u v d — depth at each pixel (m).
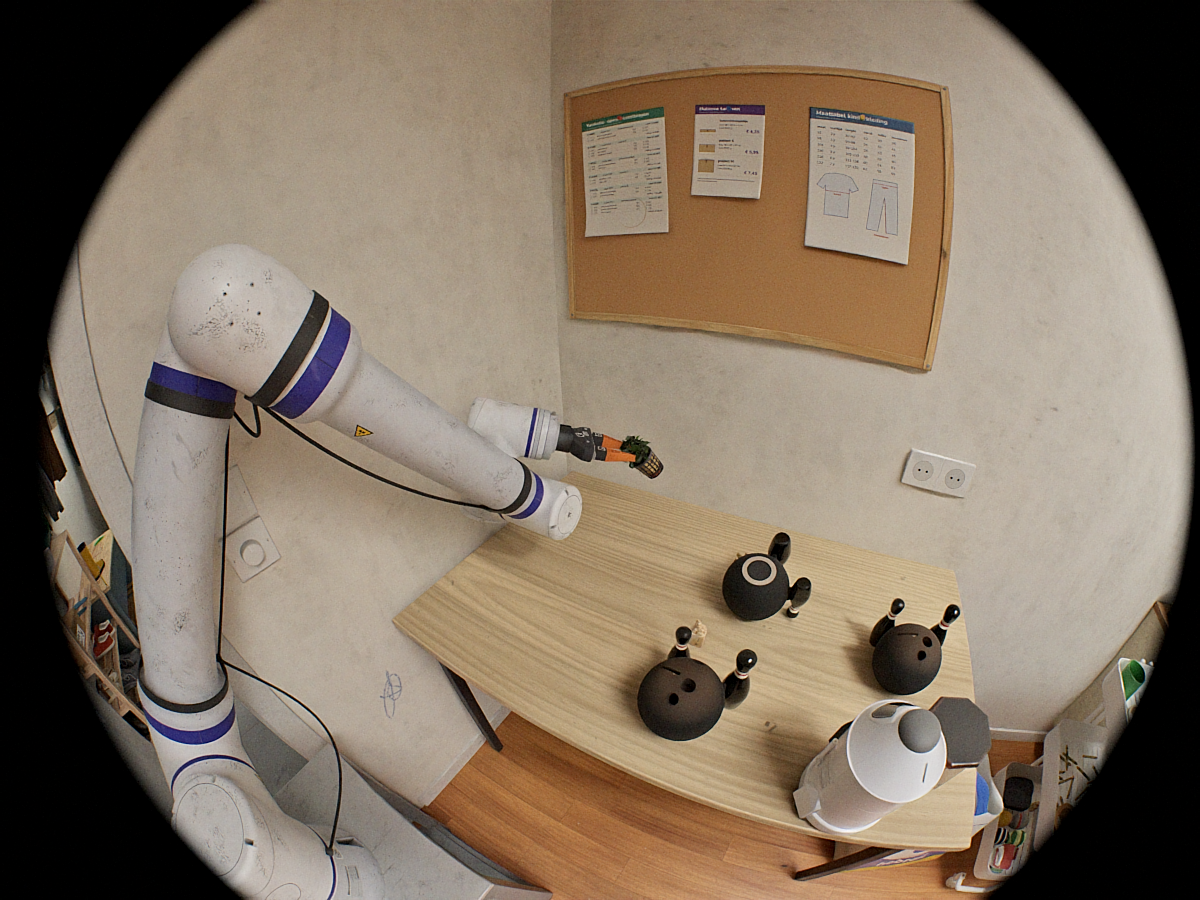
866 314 0.671
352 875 0.261
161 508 0.232
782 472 0.919
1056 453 0.536
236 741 0.292
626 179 0.776
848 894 0.543
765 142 0.609
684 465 1.048
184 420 0.248
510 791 0.958
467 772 1.000
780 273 0.723
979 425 0.631
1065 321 0.436
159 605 0.224
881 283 0.630
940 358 0.631
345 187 0.454
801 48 0.472
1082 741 0.385
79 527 0.920
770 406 0.868
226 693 0.298
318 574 0.572
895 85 0.420
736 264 0.759
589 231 0.868
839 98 0.493
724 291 0.797
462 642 0.682
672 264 0.824
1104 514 0.477
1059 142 0.269
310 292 0.270
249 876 0.118
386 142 0.479
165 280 0.260
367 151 0.458
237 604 0.429
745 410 0.902
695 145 0.674
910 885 0.486
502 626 0.723
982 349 0.573
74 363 0.154
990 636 0.758
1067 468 0.526
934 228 0.526
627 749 0.508
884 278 0.622
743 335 0.829
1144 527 0.387
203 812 0.149
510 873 0.641
